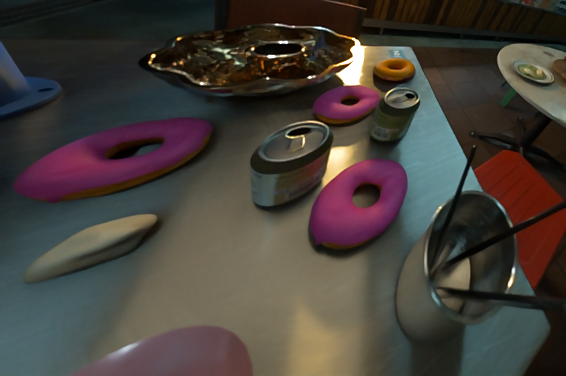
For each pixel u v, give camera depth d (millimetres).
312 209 217
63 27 1023
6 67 226
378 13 1865
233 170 244
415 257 176
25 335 132
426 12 2115
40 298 144
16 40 313
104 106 266
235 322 157
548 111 585
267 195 207
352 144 318
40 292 146
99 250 156
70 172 185
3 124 222
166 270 169
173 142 228
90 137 212
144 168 204
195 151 236
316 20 735
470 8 2399
